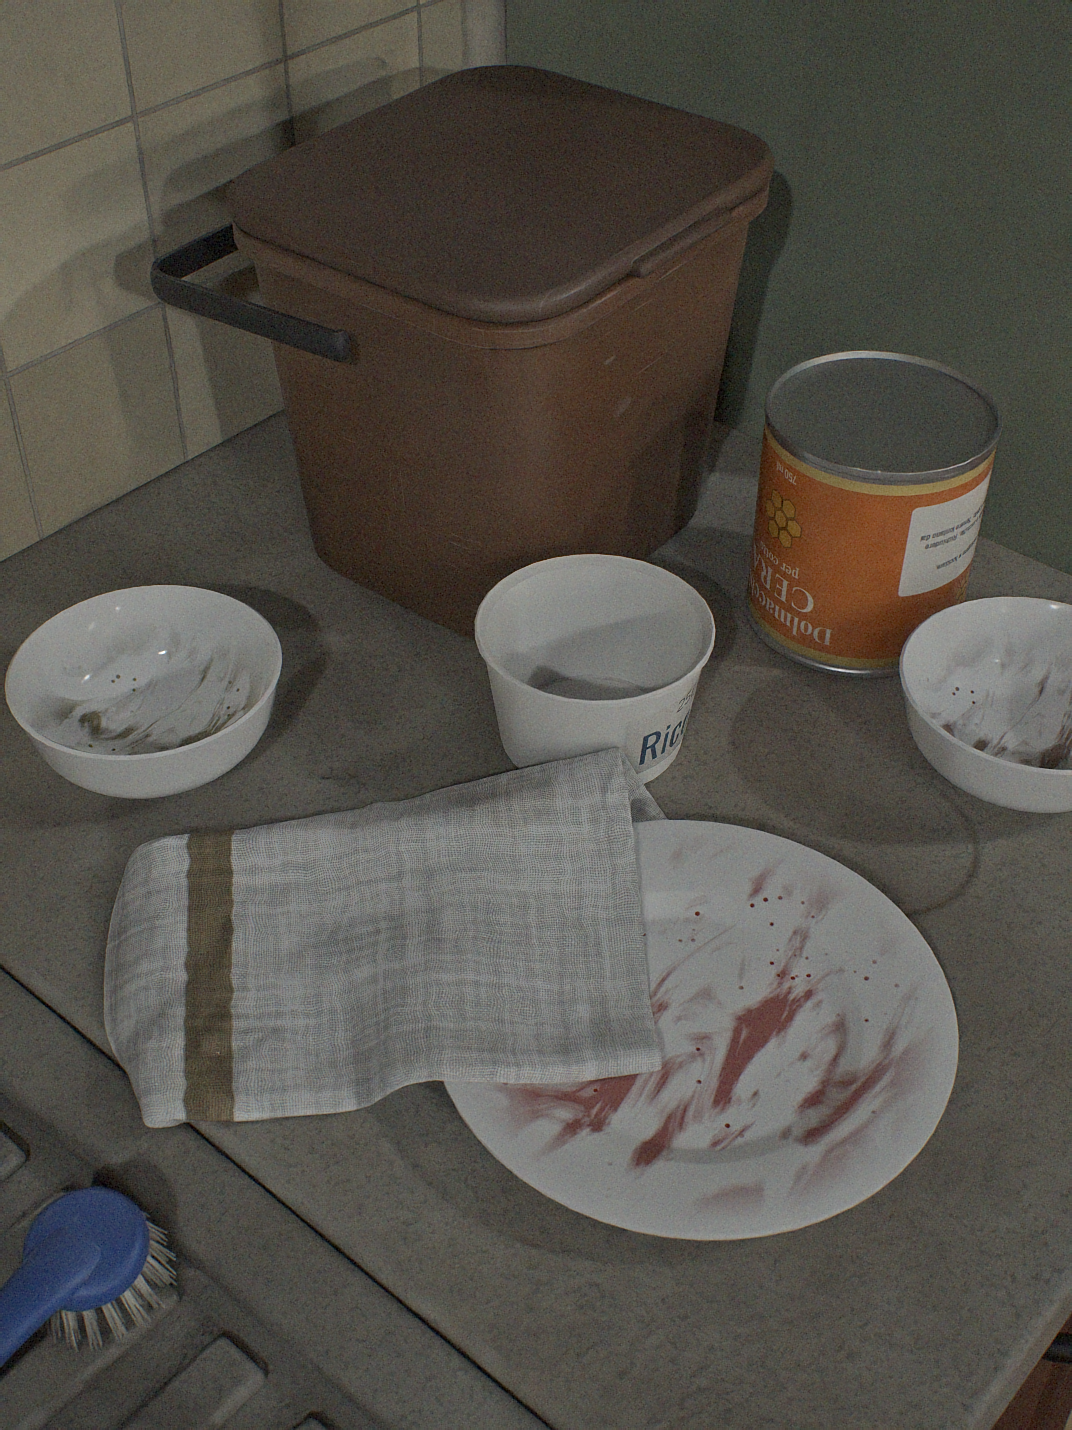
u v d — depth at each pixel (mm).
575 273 725
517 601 798
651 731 754
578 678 837
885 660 832
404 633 866
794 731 810
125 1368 593
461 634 861
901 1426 559
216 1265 605
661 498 890
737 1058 661
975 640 808
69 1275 571
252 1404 584
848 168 926
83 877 741
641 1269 602
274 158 811
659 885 721
